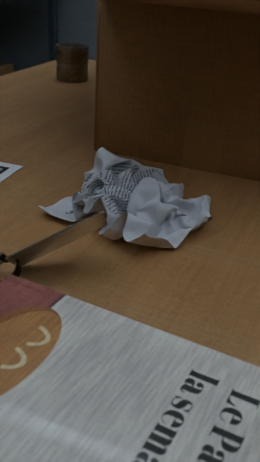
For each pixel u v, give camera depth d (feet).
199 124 2.200
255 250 1.706
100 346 0.957
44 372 0.892
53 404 0.832
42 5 11.418
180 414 0.829
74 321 1.015
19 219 1.798
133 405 0.840
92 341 0.968
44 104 3.037
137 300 1.432
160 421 0.815
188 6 1.981
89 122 2.789
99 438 0.780
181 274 1.557
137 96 2.245
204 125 2.194
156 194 1.758
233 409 0.845
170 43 2.104
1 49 12.270
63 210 1.863
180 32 2.073
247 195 2.083
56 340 0.964
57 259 1.590
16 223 1.772
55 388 0.861
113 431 0.793
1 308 1.037
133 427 0.802
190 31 2.058
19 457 0.743
